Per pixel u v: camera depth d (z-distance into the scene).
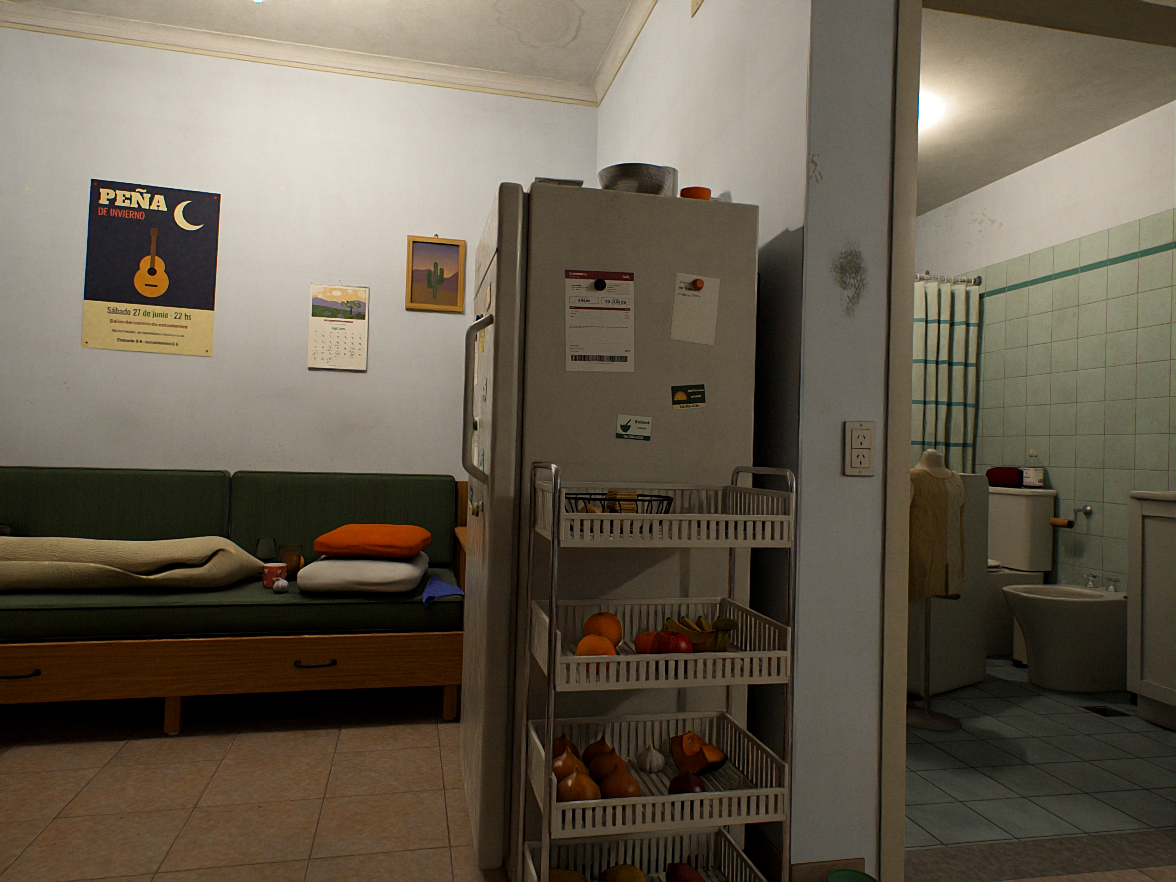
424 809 2.019
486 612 1.592
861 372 1.711
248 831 1.887
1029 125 3.573
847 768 1.691
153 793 2.078
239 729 2.546
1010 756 2.511
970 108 3.413
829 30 1.703
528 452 1.609
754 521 1.395
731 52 2.116
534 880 1.411
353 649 2.573
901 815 1.709
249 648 2.504
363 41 3.282
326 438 3.374
